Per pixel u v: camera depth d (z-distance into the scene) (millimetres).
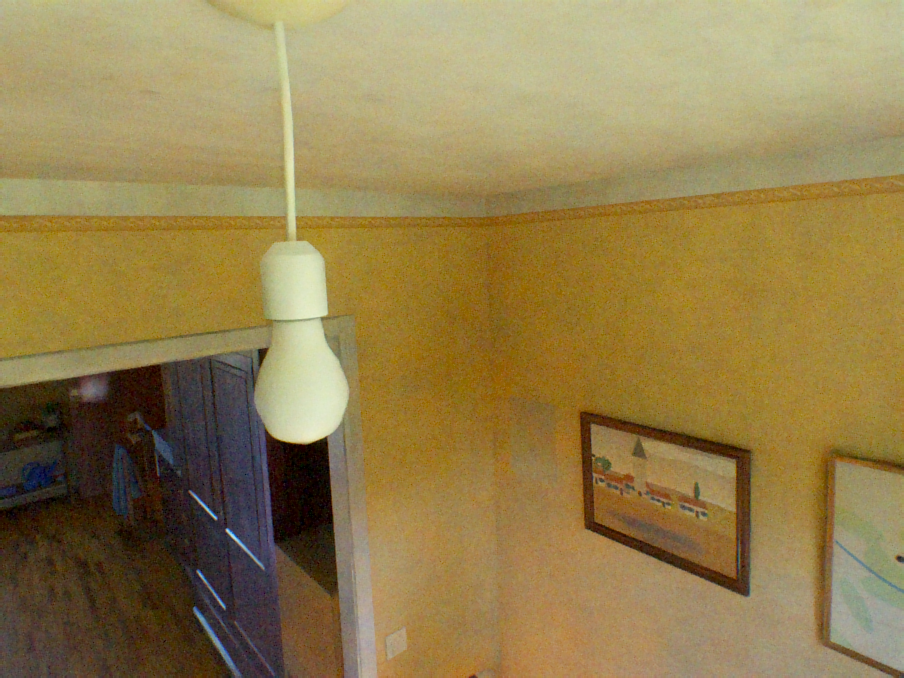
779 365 1284
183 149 899
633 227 1525
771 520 1336
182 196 1314
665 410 1514
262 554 2450
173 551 4262
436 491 1893
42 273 1153
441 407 1882
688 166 1390
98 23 414
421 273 1789
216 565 3026
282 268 317
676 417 1492
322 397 323
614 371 1623
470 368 1956
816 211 1194
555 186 1708
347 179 1356
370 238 1657
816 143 1121
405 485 1805
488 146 995
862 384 1166
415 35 465
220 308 1390
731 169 1314
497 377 2000
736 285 1336
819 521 1257
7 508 5412
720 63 577
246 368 2325
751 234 1298
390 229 1701
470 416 1972
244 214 1411
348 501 1671
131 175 1143
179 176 1186
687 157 1238
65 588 4029
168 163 1022
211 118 709
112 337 1242
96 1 379
